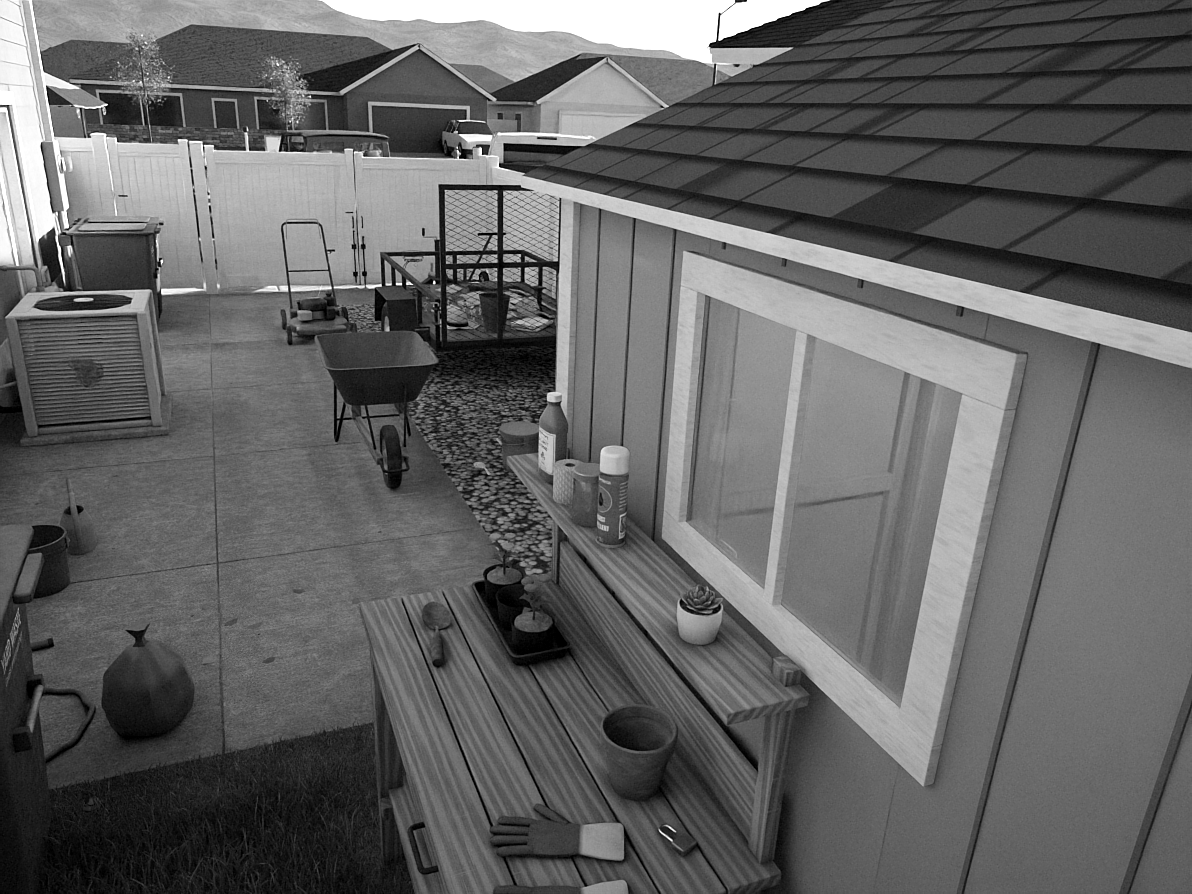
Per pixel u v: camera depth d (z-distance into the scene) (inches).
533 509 203.33
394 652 87.40
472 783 70.77
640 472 82.92
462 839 65.28
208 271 412.10
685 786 71.42
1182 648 35.82
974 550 44.61
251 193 409.65
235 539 183.44
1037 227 41.16
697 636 62.59
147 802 108.65
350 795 116.43
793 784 63.76
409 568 174.82
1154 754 37.42
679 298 72.43
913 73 72.64
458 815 67.49
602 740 68.79
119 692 122.10
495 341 276.66
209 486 208.15
